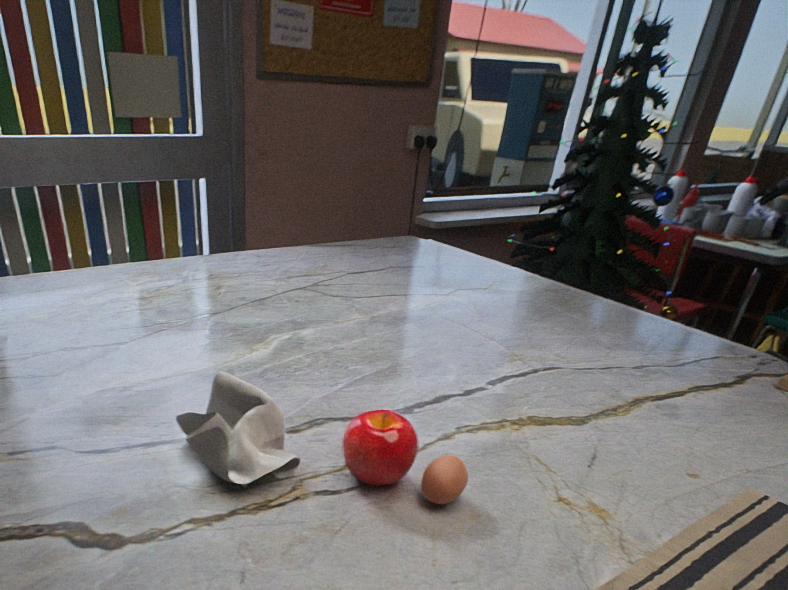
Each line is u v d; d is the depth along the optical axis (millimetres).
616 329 1012
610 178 1867
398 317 1007
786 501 587
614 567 493
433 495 537
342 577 470
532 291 1185
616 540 523
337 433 662
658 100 1739
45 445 617
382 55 1828
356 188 2049
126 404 700
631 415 734
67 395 714
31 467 581
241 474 562
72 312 964
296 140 1839
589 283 1899
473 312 1050
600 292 2035
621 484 600
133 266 1213
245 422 585
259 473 552
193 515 528
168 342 869
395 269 1277
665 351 933
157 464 595
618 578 480
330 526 524
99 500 541
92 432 643
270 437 599
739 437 699
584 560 499
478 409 728
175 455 610
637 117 1786
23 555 475
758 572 492
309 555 490
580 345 936
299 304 1042
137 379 759
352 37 1748
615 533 532
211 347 859
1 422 653
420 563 488
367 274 1231
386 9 1755
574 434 685
